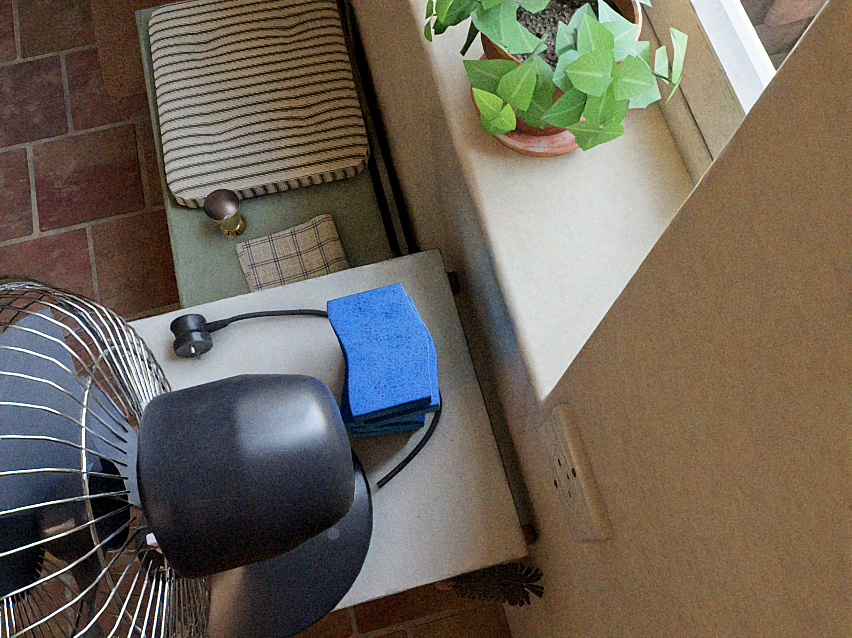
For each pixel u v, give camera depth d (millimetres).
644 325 282
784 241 177
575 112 486
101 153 1697
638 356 297
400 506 644
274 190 1139
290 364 689
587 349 367
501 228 570
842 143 149
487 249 573
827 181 156
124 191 1662
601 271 557
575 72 445
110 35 1805
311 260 1105
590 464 417
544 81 479
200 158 1124
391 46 860
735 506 241
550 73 480
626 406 328
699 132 553
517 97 477
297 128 1146
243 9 1220
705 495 264
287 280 1094
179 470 344
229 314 707
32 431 350
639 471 332
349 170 1135
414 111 800
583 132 470
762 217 184
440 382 682
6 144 1708
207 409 360
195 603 405
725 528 254
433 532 636
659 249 252
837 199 154
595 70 445
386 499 646
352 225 1131
